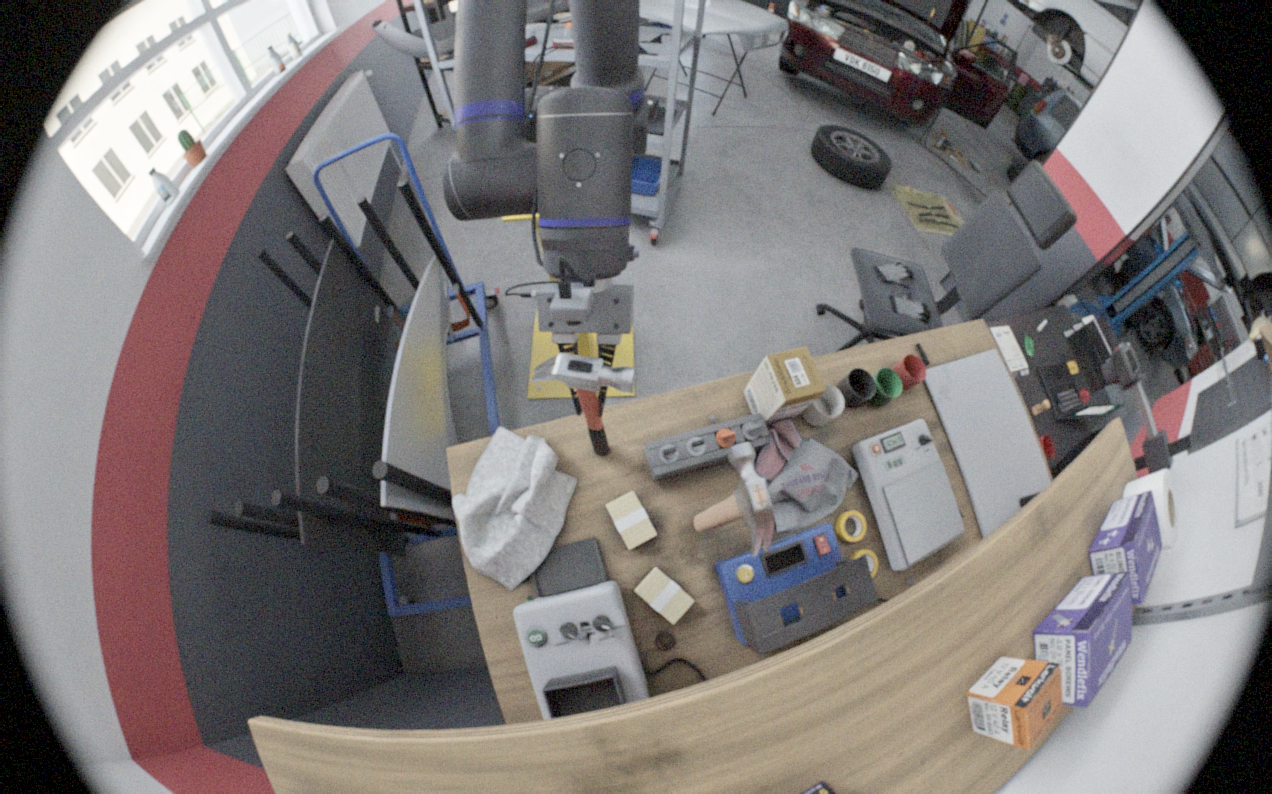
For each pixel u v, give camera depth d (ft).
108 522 0.853
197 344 2.069
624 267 1.304
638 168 6.139
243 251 2.700
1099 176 2.273
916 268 4.911
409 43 4.228
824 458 2.237
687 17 5.771
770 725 0.541
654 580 1.990
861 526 2.135
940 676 0.552
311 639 2.775
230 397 2.512
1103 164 2.086
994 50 11.888
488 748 0.513
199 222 1.919
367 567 4.312
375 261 6.305
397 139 3.383
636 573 2.094
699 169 7.644
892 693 0.549
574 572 2.068
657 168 6.415
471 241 6.751
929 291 4.767
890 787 0.465
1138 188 1.620
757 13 6.024
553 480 2.234
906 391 2.536
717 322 6.157
